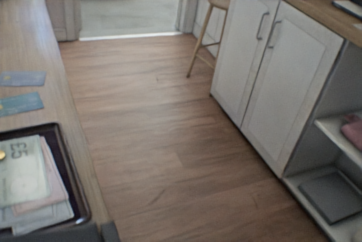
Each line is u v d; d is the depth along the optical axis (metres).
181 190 1.671
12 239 0.242
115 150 1.825
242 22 1.776
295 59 1.463
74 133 0.554
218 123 2.127
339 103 1.462
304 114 1.469
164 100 2.243
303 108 1.469
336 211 1.521
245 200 1.673
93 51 2.629
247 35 1.754
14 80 0.645
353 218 1.543
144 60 2.621
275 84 1.614
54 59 0.724
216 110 2.232
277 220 1.602
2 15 0.861
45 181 0.458
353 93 1.457
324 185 1.641
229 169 1.826
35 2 0.952
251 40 1.730
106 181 1.652
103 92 2.223
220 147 1.955
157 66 2.575
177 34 3.069
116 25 3.053
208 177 1.761
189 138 1.980
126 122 2.018
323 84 1.347
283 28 1.500
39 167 0.476
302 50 1.416
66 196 0.445
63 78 0.673
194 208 1.596
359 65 1.342
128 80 2.373
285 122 1.591
